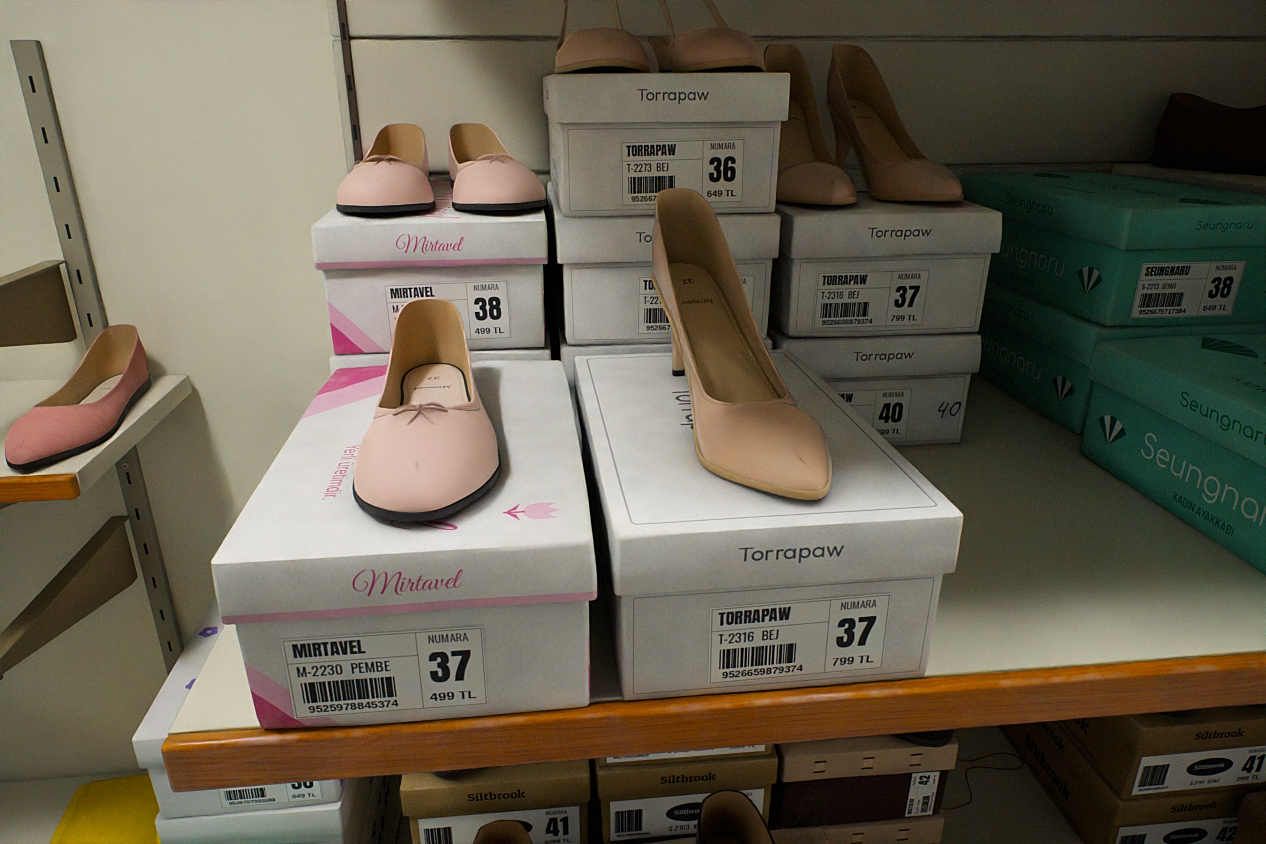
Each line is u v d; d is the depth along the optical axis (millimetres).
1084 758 1074
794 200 742
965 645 513
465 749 457
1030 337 880
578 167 670
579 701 460
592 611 548
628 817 938
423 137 867
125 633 1138
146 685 1171
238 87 907
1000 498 694
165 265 967
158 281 973
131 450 1032
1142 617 539
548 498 460
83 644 1137
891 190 768
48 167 906
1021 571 590
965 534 639
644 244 693
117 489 1061
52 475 744
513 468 497
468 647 438
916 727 486
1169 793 1014
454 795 894
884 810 976
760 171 686
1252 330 782
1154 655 504
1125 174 999
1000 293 925
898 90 972
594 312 713
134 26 876
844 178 738
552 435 543
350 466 500
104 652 1145
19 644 842
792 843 934
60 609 916
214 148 927
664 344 730
